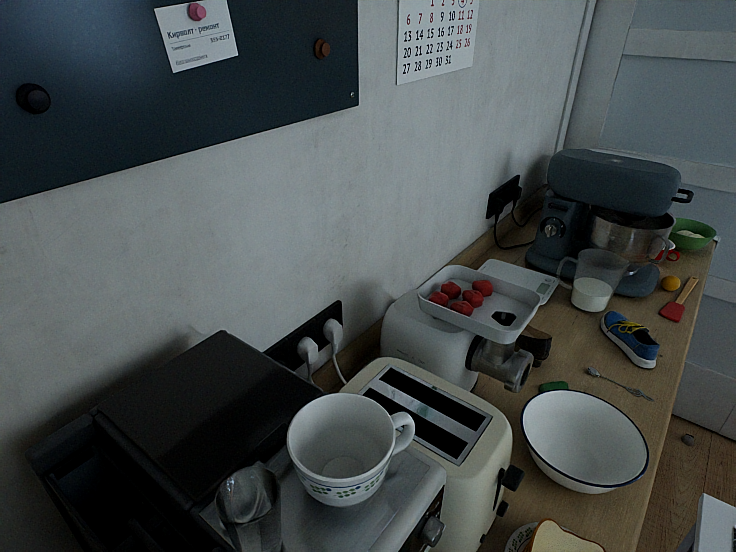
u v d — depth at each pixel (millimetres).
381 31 753
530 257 1378
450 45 929
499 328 761
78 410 543
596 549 639
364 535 372
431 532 405
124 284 538
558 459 816
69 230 470
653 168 1152
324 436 426
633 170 1146
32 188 422
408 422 398
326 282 859
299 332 827
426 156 1004
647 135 1661
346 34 676
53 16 393
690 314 1184
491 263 1372
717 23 1423
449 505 594
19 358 472
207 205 594
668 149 1640
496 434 634
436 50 895
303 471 349
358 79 729
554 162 1255
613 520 724
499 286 844
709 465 1831
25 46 385
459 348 815
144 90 473
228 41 529
